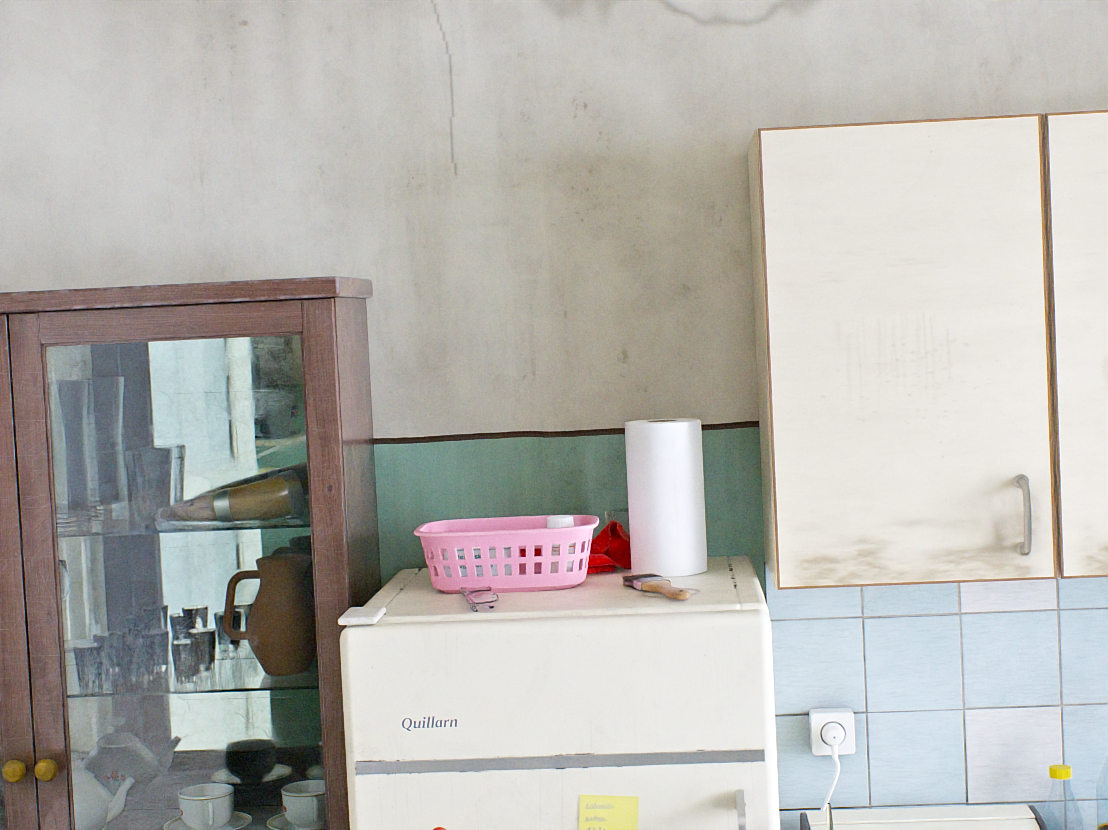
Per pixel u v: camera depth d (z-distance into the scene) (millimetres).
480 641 2434
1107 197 2642
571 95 2987
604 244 2997
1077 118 2639
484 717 2439
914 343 2669
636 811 2433
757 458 3001
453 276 3014
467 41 2992
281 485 2835
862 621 2995
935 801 3003
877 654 2996
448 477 3031
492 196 3003
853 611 2995
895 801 3007
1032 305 2656
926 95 2955
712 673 2419
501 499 3028
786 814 3018
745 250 2984
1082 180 2643
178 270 3039
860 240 2665
